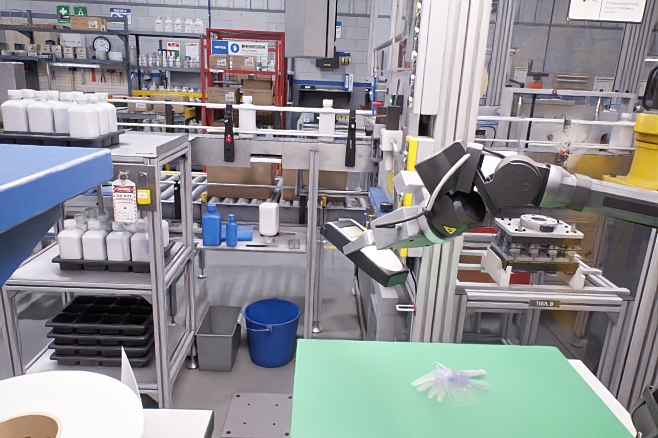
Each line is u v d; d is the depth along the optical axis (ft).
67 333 6.601
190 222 7.027
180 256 6.842
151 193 5.478
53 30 18.832
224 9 27.995
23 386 1.904
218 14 28.064
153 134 7.158
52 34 27.471
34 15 19.679
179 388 7.192
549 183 1.984
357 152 7.182
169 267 6.346
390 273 2.577
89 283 5.785
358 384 3.147
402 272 2.623
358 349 3.552
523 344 6.605
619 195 1.916
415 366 3.374
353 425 2.774
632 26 9.294
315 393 3.037
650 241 4.125
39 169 0.849
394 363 3.398
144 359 6.412
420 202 2.380
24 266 6.162
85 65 19.531
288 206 8.318
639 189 1.973
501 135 7.760
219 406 6.846
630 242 6.613
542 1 28.223
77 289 5.803
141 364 6.480
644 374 4.374
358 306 9.397
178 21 20.597
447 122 3.730
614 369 4.726
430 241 2.465
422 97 3.605
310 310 7.738
